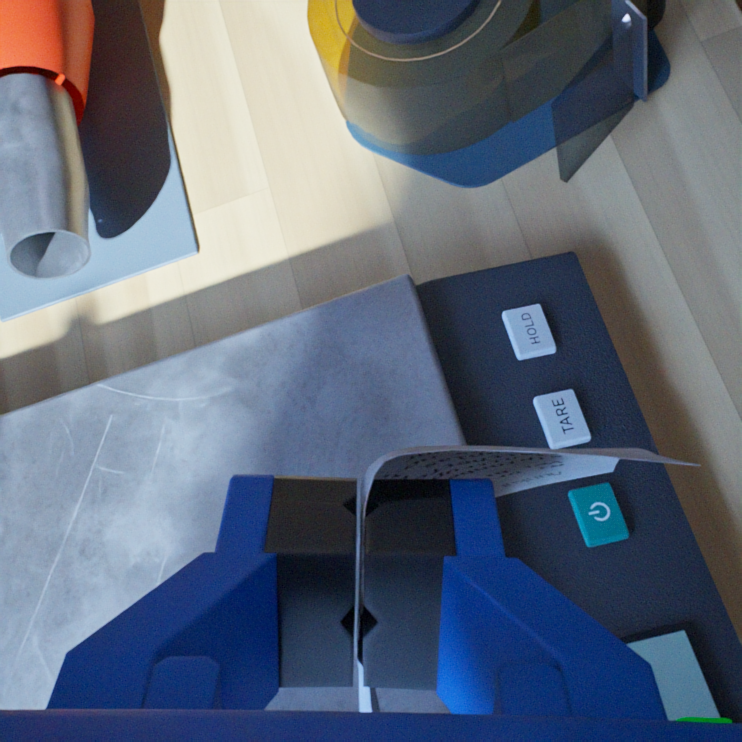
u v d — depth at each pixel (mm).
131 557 444
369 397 450
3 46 538
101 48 621
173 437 462
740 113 519
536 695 100
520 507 430
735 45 534
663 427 466
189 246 554
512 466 188
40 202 510
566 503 432
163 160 580
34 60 540
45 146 523
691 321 482
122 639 106
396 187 544
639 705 100
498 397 453
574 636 107
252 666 121
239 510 126
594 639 107
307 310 473
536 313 468
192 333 535
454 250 523
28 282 566
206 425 461
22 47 540
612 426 448
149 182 576
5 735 86
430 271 521
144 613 110
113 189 579
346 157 558
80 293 557
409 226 533
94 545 450
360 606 139
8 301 564
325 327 468
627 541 425
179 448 459
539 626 109
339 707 402
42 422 479
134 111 597
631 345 484
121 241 564
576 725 88
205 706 99
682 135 521
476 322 469
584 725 88
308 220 548
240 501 128
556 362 461
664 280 493
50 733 86
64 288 560
